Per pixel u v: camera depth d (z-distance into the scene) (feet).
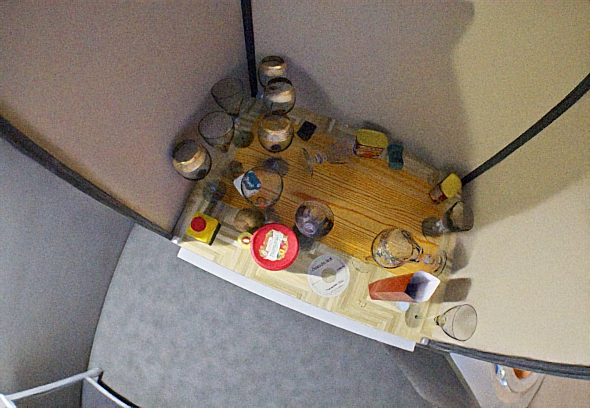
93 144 0.946
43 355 2.609
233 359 4.233
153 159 1.504
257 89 2.471
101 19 0.559
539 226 1.023
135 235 4.792
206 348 4.275
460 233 2.129
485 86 1.164
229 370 4.178
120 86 0.923
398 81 1.642
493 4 0.532
